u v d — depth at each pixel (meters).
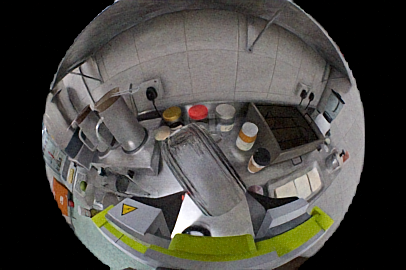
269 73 0.366
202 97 0.474
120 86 0.347
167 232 0.056
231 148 0.436
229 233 0.226
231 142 0.455
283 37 0.194
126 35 0.168
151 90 0.353
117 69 0.276
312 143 0.263
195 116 0.387
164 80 0.382
